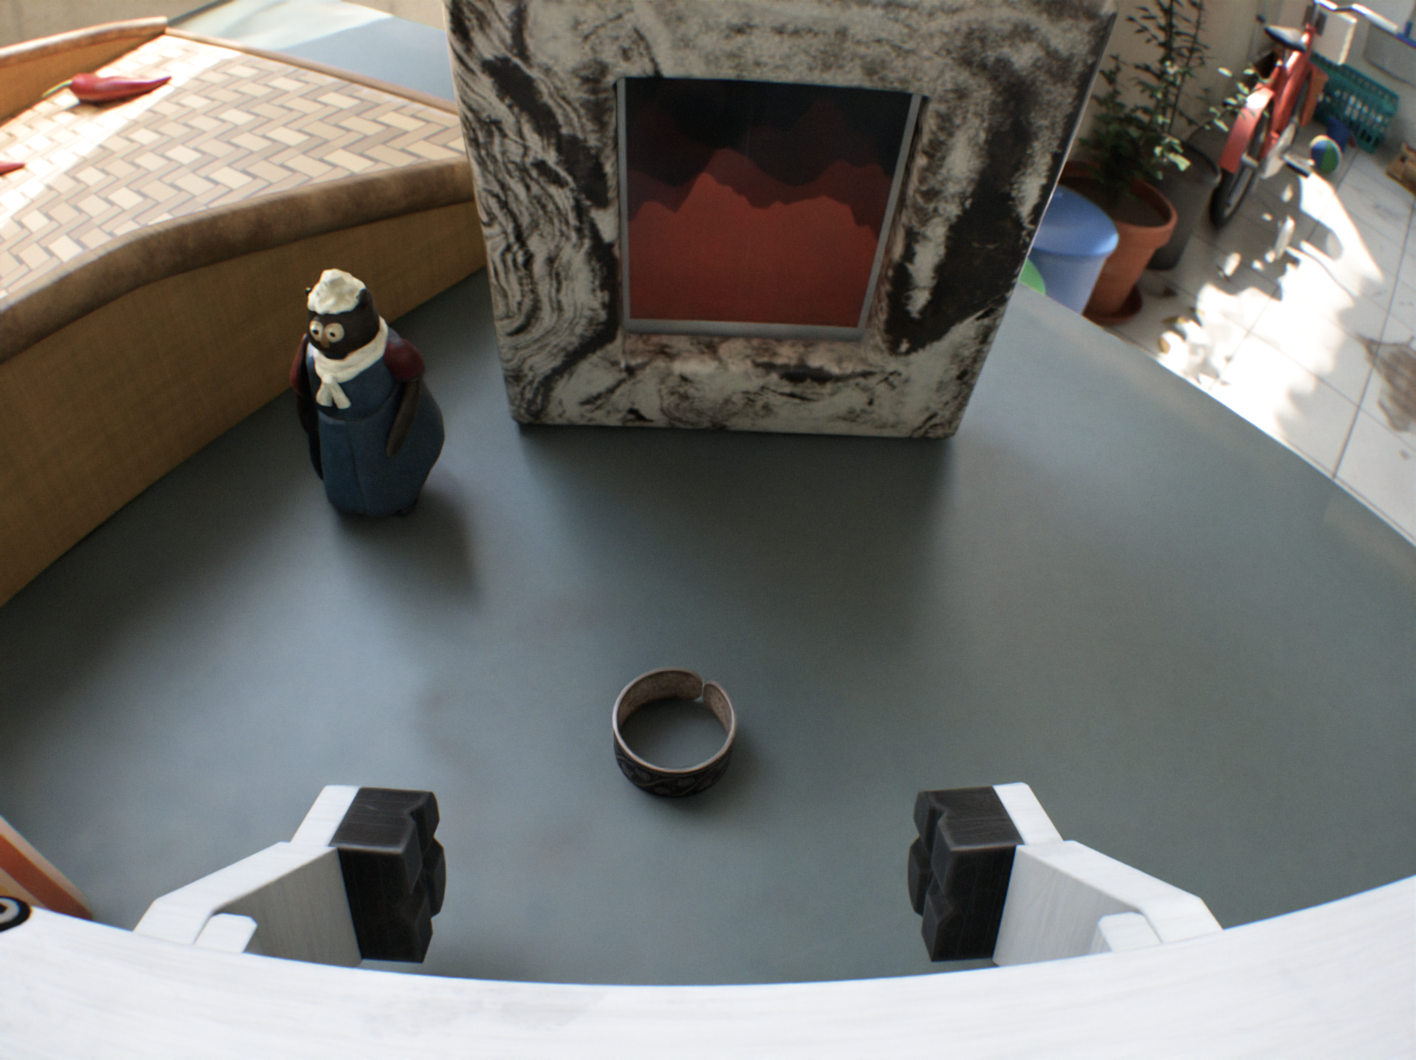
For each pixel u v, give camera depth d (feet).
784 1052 0.213
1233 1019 0.202
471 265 0.793
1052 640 0.579
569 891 0.463
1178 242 5.963
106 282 0.500
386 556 0.600
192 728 0.508
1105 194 5.258
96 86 1.087
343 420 0.553
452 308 0.777
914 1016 0.223
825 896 0.467
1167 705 0.547
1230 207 6.764
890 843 0.487
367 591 0.581
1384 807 0.491
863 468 0.671
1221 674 0.563
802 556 0.616
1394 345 5.993
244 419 0.681
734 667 0.558
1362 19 8.847
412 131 0.978
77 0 1.408
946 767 0.518
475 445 0.670
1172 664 0.568
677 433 0.686
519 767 0.508
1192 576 0.618
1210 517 0.658
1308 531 0.654
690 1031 0.221
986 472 0.675
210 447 0.660
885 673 0.559
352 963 0.355
